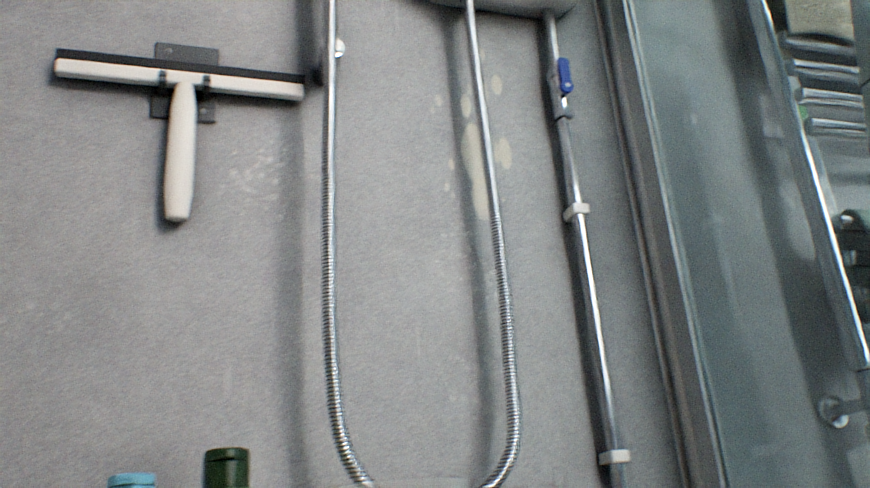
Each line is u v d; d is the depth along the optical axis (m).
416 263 0.786
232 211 0.748
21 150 0.710
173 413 0.661
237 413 0.677
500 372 0.767
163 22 0.806
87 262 0.688
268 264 0.738
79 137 0.731
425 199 0.818
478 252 0.813
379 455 0.700
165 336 0.684
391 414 0.718
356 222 0.784
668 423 0.802
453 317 0.775
